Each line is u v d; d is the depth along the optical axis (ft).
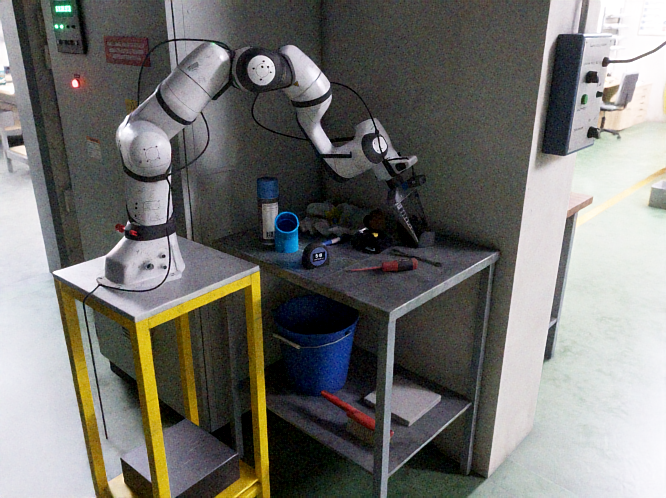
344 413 6.080
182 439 5.978
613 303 10.767
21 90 10.309
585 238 14.009
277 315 6.436
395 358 7.104
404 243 5.830
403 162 5.435
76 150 7.096
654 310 10.514
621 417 7.653
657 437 7.288
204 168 5.786
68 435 7.255
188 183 5.703
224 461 5.683
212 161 5.836
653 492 6.433
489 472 6.606
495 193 5.566
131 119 4.581
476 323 5.964
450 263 5.354
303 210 7.013
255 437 5.744
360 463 5.394
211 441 5.952
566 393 8.142
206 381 6.566
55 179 10.854
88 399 5.394
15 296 10.885
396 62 5.930
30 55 9.985
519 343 6.256
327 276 5.064
